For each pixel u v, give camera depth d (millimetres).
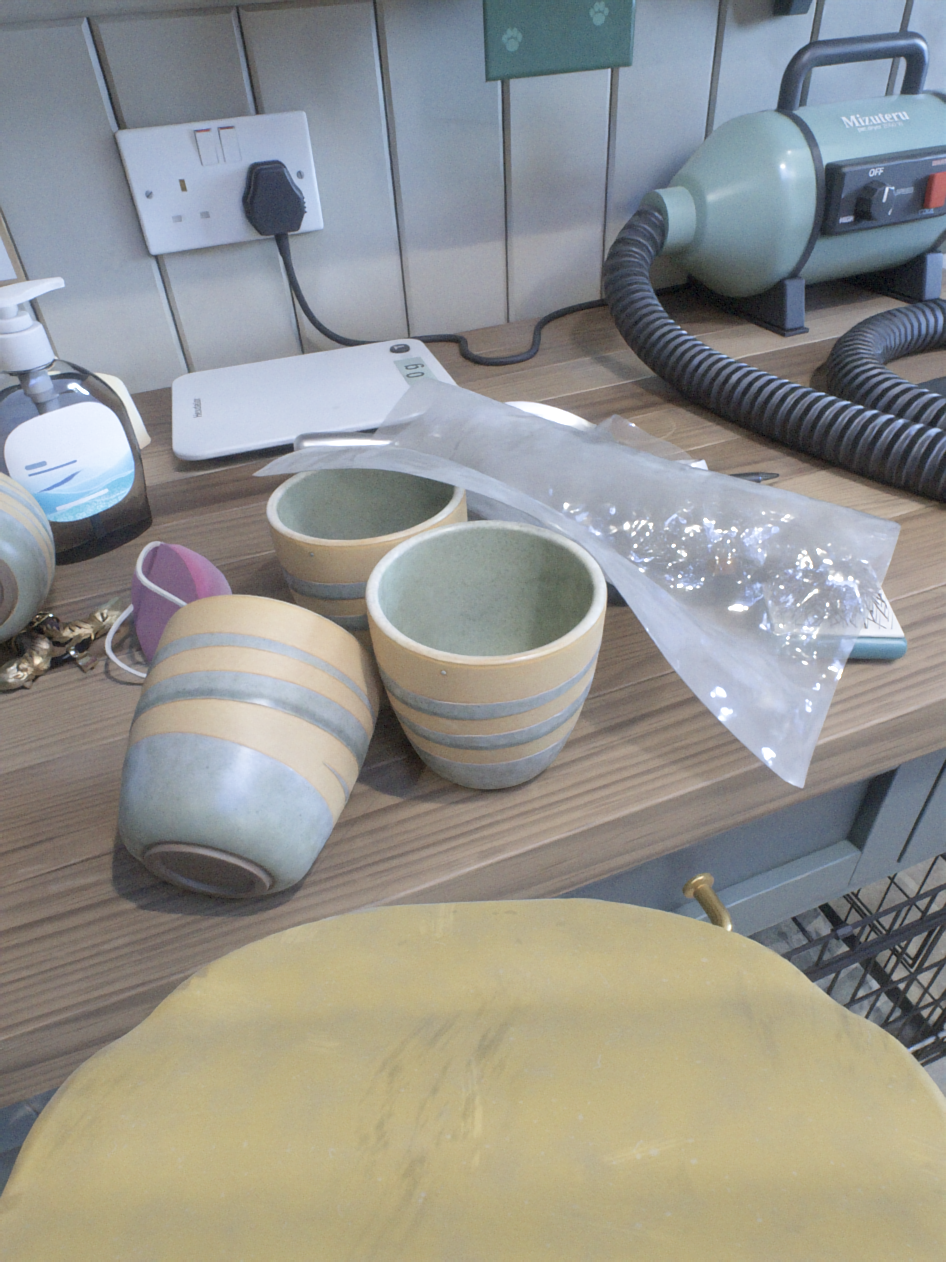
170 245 636
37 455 430
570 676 268
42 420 424
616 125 713
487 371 680
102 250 629
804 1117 73
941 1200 65
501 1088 78
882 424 474
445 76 643
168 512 520
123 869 301
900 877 1272
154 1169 73
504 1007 92
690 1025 86
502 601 334
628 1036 85
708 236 657
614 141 721
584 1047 83
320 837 267
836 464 508
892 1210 64
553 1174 70
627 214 764
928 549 431
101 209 613
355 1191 69
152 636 387
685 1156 71
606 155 727
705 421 575
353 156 653
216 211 633
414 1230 65
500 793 318
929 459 452
